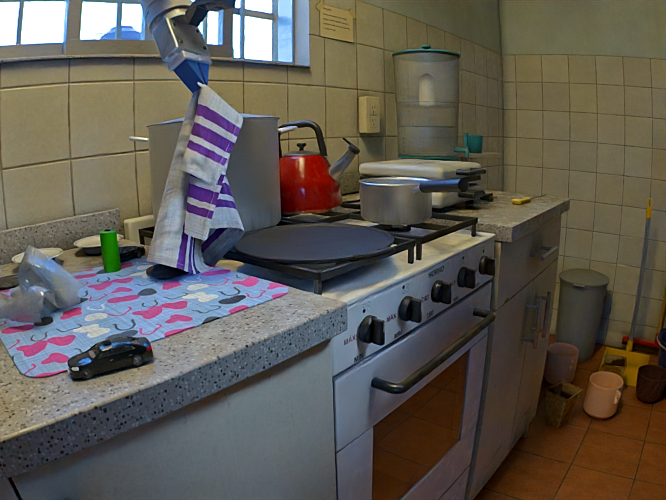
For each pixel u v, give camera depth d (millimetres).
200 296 561
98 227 860
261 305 537
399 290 694
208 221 594
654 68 1835
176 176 607
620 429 1528
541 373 1494
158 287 593
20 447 262
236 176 795
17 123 704
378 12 1480
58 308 506
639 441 1428
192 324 475
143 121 922
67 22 784
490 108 2269
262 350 450
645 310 2092
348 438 647
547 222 1260
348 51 1392
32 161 742
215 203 596
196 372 391
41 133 748
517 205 1221
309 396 553
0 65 649
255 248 714
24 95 703
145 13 597
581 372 2013
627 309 2159
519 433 1416
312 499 586
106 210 879
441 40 1821
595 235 2220
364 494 708
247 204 817
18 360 366
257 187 826
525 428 1472
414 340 752
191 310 515
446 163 1189
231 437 463
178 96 978
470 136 1956
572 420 1647
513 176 2459
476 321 949
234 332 462
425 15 1715
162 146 780
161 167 792
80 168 827
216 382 409
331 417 593
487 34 2185
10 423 271
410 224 935
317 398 565
